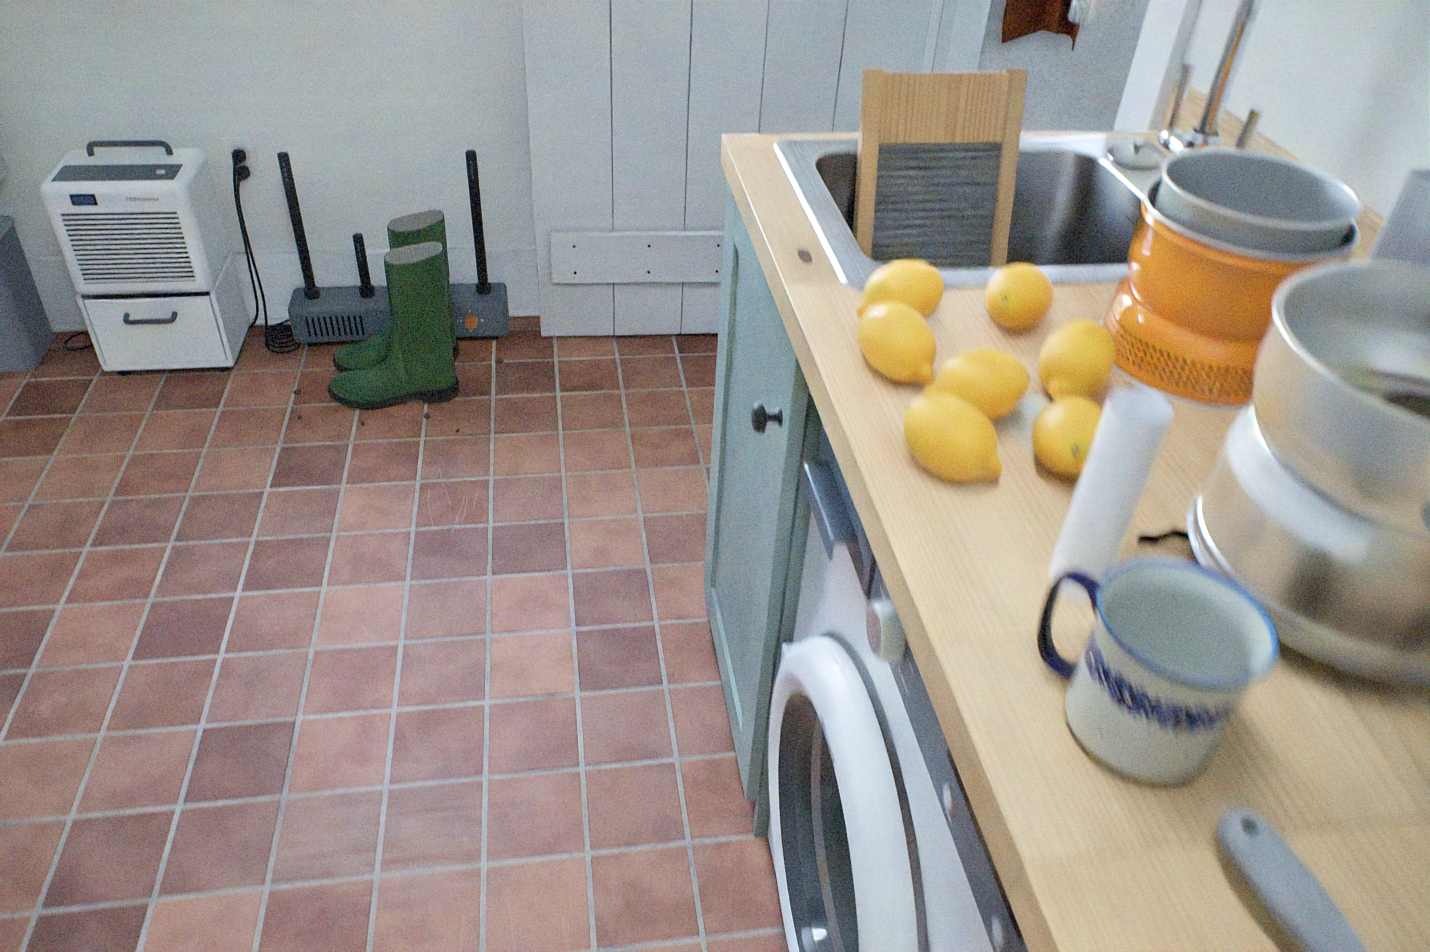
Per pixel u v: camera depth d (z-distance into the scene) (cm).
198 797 161.9
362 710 176.3
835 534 100.5
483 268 259.4
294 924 147.1
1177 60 143.4
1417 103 105.4
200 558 202.2
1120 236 132.7
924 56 238.8
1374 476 59.3
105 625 187.9
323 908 149.1
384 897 150.8
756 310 130.6
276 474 222.8
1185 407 92.7
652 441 238.3
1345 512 62.3
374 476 223.9
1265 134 127.7
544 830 160.4
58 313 259.7
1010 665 68.2
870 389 92.5
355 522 212.3
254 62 232.6
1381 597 62.6
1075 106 267.8
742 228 132.6
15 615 188.7
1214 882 56.7
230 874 152.4
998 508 80.5
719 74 233.1
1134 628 64.4
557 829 160.6
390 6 229.6
